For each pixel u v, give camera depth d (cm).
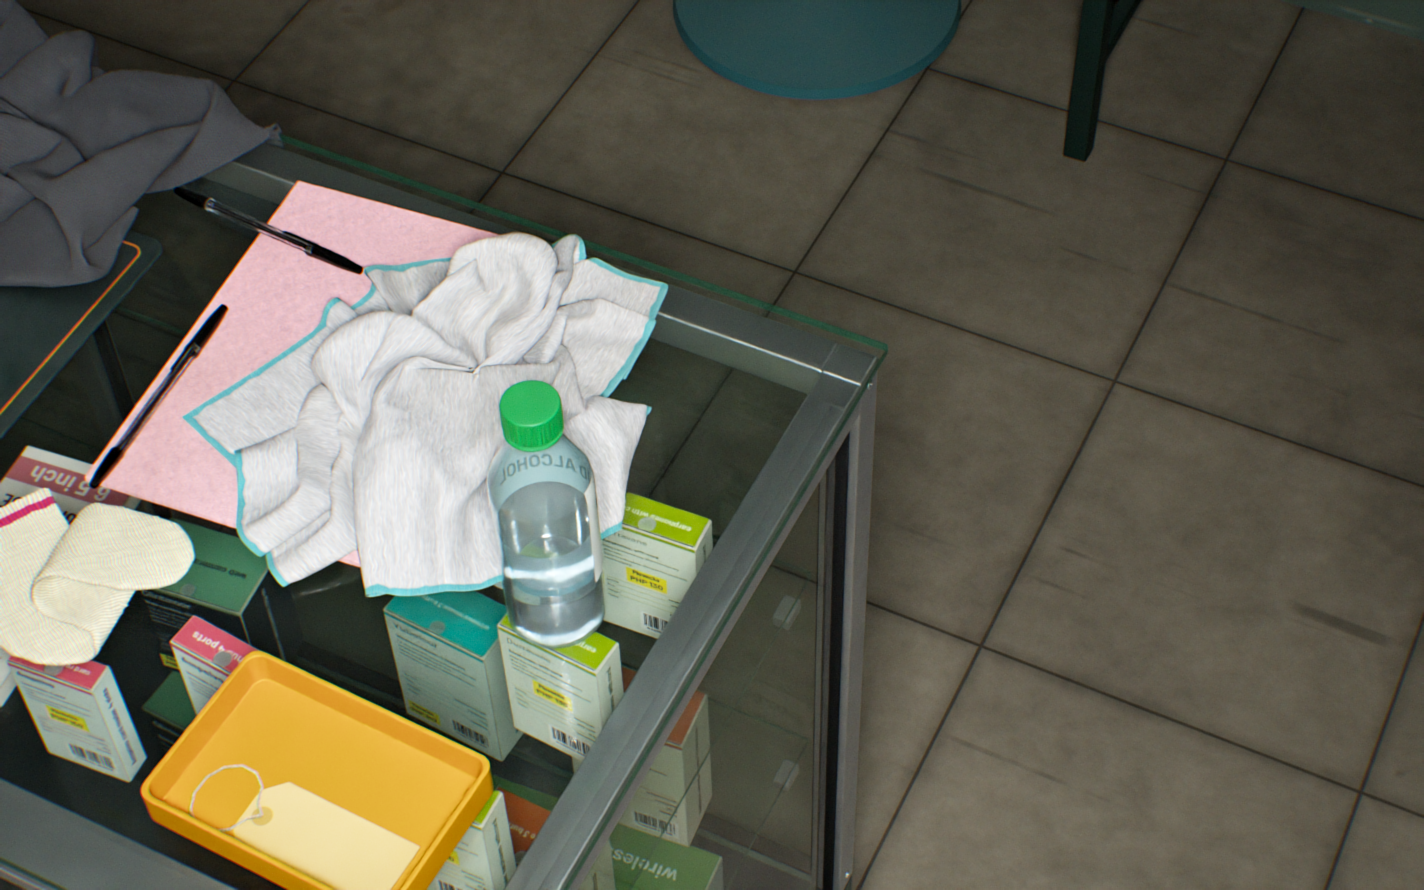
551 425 107.1
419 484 122.1
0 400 130.5
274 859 108.5
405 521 122.1
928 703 225.8
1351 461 244.5
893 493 243.0
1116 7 272.1
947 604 233.5
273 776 114.0
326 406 128.0
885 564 236.9
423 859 108.4
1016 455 246.0
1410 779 219.1
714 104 283.3
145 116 145.4
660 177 275.0
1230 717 224.0
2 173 140.2
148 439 128.2
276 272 136.5
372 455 123.1
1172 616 231.9
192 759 114.5
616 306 133.2
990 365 254.4
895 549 238.1
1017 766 220.9
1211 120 279.6
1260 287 261.3
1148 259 264.5
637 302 134.6
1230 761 220.8
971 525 240.0
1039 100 282.6
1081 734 223.1
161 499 125.4
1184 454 245.6
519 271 131.0
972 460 245.7
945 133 279.0
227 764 114.5
